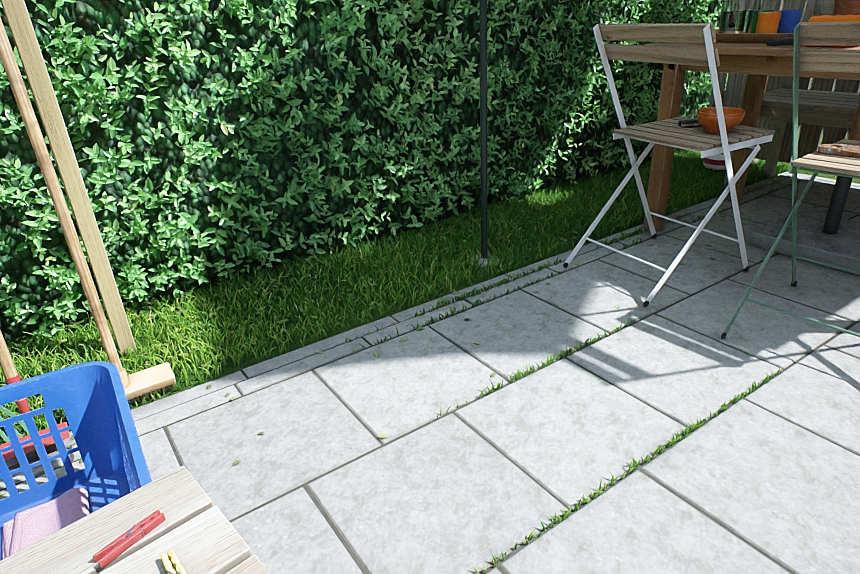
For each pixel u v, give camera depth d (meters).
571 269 2.193
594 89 2.979
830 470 1.235
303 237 2.297
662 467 1.261
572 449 1.323
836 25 1.346
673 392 1.492
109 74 1.677
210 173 2.058
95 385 1.252
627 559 1.064
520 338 1.761
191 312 2.017
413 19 2.152
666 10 3.006
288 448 1.370
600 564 1.057
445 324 1.860
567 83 2.854
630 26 1.779
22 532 1.161
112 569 0.598
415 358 1.689
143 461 0.965
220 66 1.977
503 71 2.538
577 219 2.611
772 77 3.050
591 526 1.132
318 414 1.479
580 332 1.777
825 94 2.701
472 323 1.857
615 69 3.016
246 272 2.281
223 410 1.513
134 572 0.593
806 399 1.448
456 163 2.625
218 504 1.226
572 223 2.541
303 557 1.100
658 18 3.147
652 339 1.722
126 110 1.854
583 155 3.177
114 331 1.739
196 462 1.343
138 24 1.745
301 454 1.350
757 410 1.416
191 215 2.063
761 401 1.448
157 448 1.393
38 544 0.632
